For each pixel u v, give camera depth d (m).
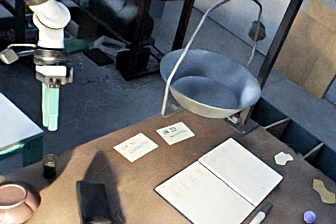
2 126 0.856
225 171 1.023
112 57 2.681
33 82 2.129
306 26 3.478
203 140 1.110
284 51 3.643
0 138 0.827
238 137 1.197
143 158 0.950
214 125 1.194
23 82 2.094
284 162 1.190
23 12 2.048
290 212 1.019
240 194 0.989
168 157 0.991
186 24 2.680
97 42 2.709
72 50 2.500
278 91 3.368
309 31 3.475
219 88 0.961
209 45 3.535
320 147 1.658
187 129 1.118
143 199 0.849
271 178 1.081
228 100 0.932
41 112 1.973
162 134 1.053
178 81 0.905
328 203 1.119
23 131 0.871
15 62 2.198
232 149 1.113
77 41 2.611
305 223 1.009
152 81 2.654
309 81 3.606
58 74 0.720
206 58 0.967
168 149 1.016
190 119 1.166
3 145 0.816
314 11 3.410
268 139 1.259
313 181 1.165
